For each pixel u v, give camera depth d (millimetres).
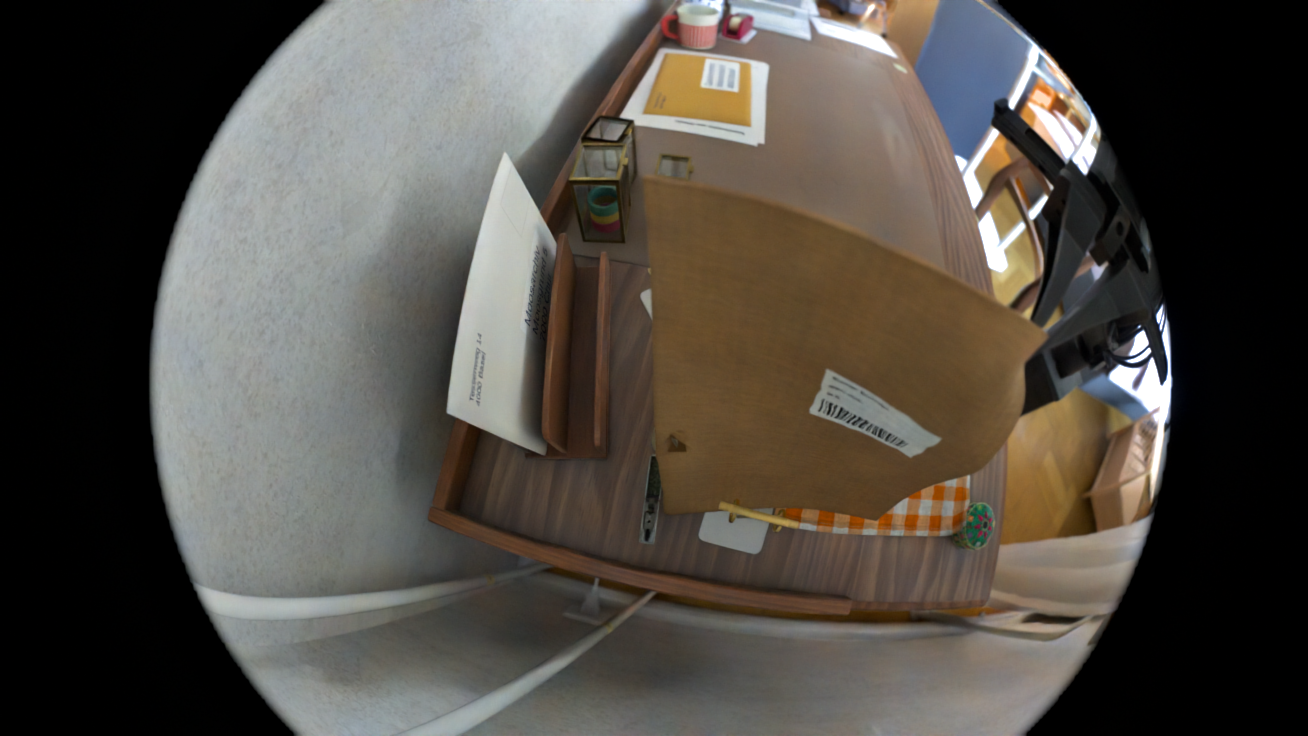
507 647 459
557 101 549
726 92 572
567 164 478
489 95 377
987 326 126
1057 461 1115
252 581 166
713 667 566
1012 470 1115
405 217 326
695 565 366
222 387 153
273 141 137
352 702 175
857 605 349
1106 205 81
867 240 141
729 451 310
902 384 179
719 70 599
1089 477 1079
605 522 378
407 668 288
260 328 186
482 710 215
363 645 285
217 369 146
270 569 194
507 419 305
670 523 379
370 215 277
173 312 87
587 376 413
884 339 169
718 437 297
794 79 613
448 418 502
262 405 198
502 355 303
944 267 479
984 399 144
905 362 168
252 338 180
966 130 1371
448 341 468
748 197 157
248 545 172
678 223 184
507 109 427
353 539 321
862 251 146
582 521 378
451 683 300
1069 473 1095
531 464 395
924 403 174
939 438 184
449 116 328
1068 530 1014
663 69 597
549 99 521
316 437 265
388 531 386
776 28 693
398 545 407
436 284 413
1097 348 306
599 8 529
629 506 384
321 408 269
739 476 339
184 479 104
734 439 299
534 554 336
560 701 345
